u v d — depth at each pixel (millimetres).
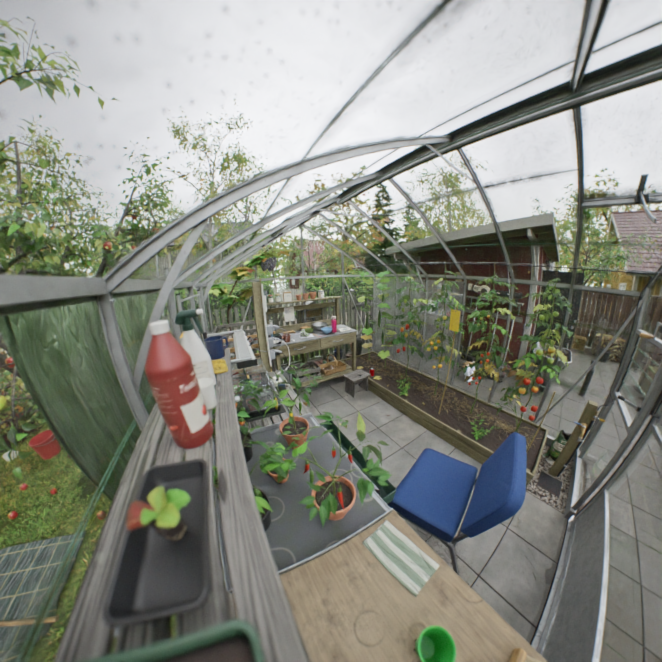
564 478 875
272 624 75
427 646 150
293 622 79
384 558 385
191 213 331
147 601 65
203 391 396
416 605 244
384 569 354
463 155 774
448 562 661
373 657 148
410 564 354
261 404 1261
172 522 120
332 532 496
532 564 475
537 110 325
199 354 482
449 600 236
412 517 751
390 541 438
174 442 292
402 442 1784
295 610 251
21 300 91
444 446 1635
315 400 2628
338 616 240
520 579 435
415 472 1006
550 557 461
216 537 151
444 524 652
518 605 331
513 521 761
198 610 73
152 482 185
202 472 231
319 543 456
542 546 536
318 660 146
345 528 509
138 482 190
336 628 212
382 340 2934
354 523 526
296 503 611
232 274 2021
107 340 285
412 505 796
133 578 74
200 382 431
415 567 343
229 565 122
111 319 289
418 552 385
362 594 291
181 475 216
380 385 2601
